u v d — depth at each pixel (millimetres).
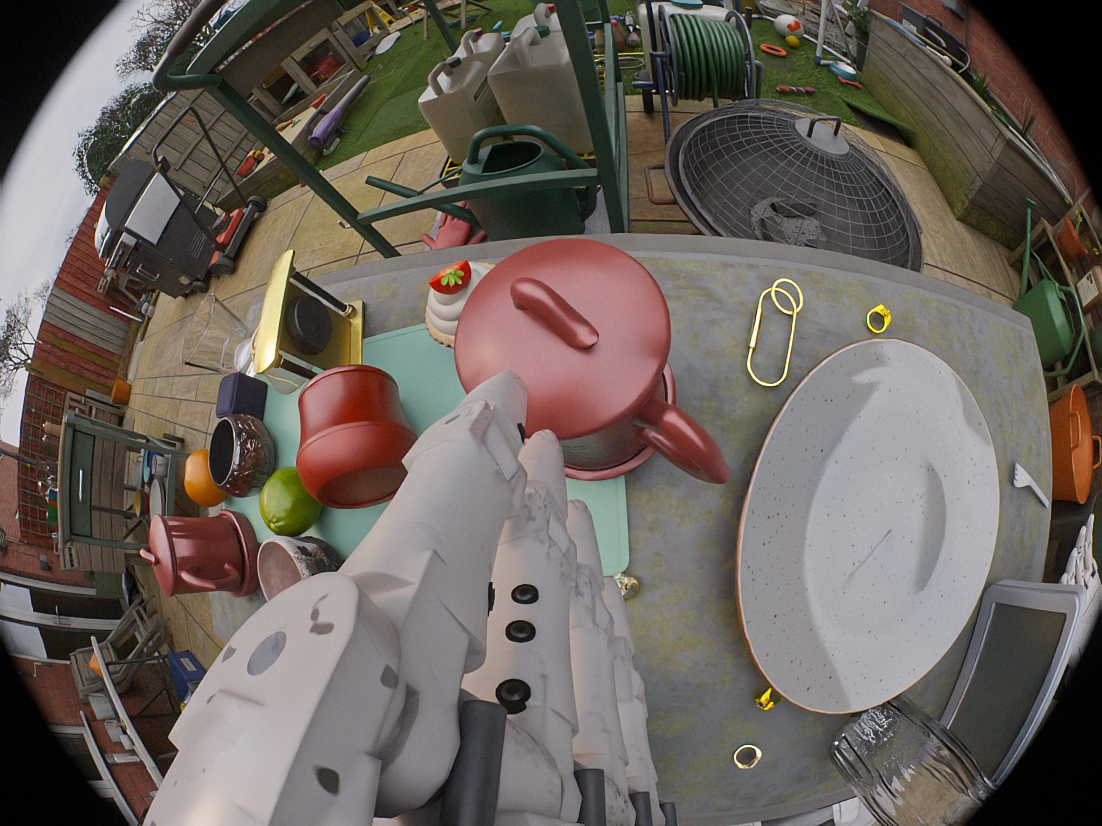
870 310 214
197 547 234
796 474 196
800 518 192
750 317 241
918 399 176
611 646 60
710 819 151
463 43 625
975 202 471
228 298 1503
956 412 157
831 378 193
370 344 319
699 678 192
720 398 235
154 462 933
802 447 197
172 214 1184
